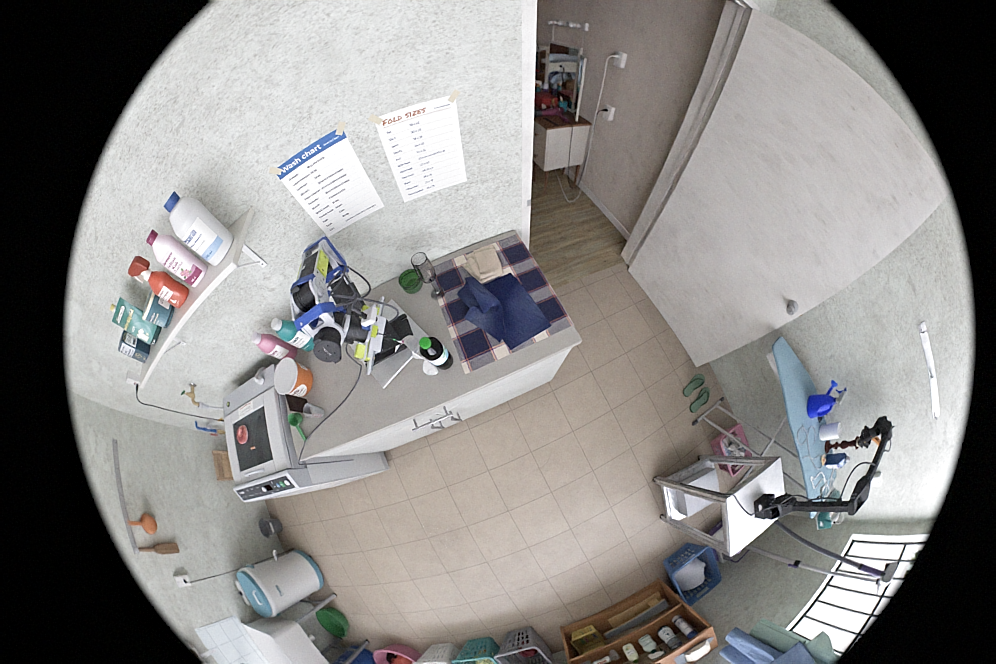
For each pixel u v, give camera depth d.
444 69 0.371
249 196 0.355
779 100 0.344
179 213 0.158
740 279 1.049
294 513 1.260
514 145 0.665
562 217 2.206
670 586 1.092
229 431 0.675
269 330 0.772
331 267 0.584
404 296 0.924
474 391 0.817
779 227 0.699
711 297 1.307
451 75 0.393
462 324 0.880
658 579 1.113
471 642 0.928
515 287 0.925
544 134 1.695
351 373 0.817
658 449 1.505
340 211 0.586
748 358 1.304
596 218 2.209
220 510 0.724
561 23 0.993
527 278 0.943
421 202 0.718
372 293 0.933
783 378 0.803
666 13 0.470
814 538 0.542
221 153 0.210
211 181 0.236
